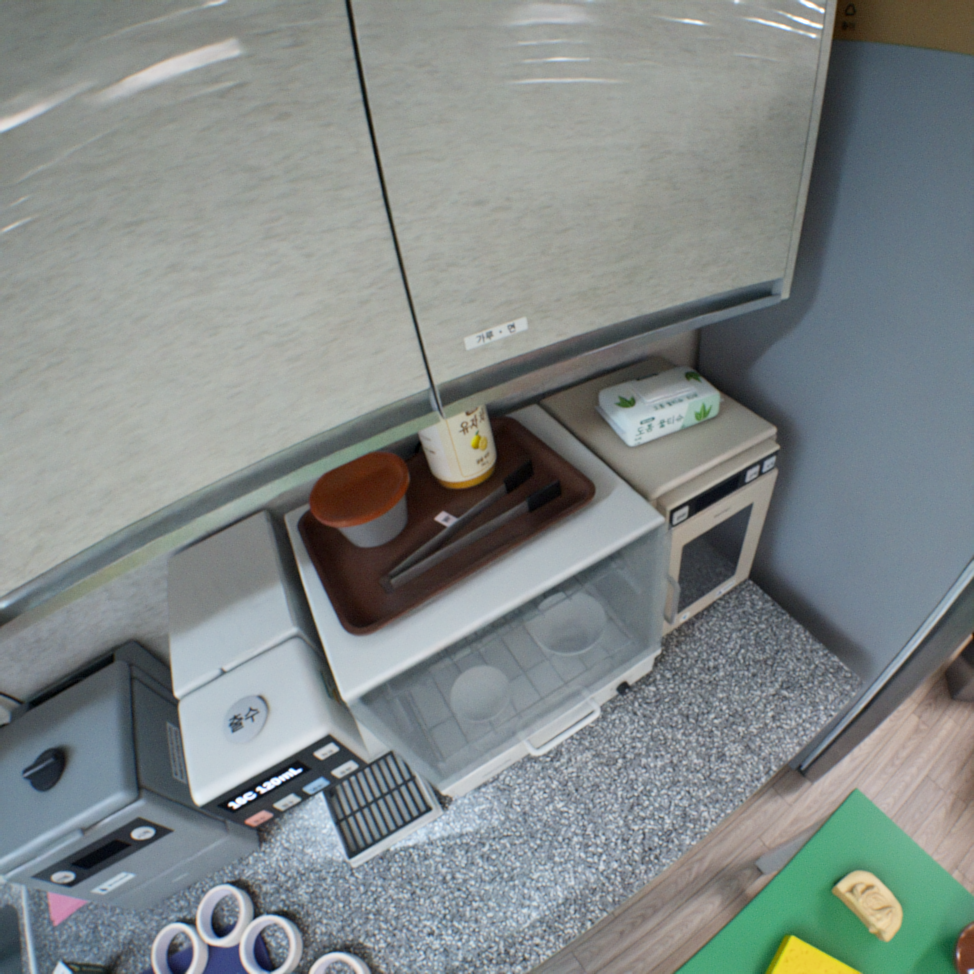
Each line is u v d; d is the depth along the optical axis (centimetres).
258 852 64.6
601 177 39.0
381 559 56.6
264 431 34.3
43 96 13.9
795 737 81.8
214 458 32.6
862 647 101.8
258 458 35.1
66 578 29.3
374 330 35.6
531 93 31.1
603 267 45.2
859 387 75.6
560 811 73.5
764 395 93.6
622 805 74.3
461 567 56.1
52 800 39.5
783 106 44.5
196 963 49.4
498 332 42.7
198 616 51.3
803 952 61.7
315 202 27.4
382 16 22.3
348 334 34.5
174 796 50.8
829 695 87.1
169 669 68.6
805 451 91.6
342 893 62.2
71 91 14.7
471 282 38.3
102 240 20.2
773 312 82.4
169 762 53.7
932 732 162.6
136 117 17.8
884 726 165.3
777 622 98.1
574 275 43.9
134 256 22.0
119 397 25.6
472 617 51.9
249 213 25.2
